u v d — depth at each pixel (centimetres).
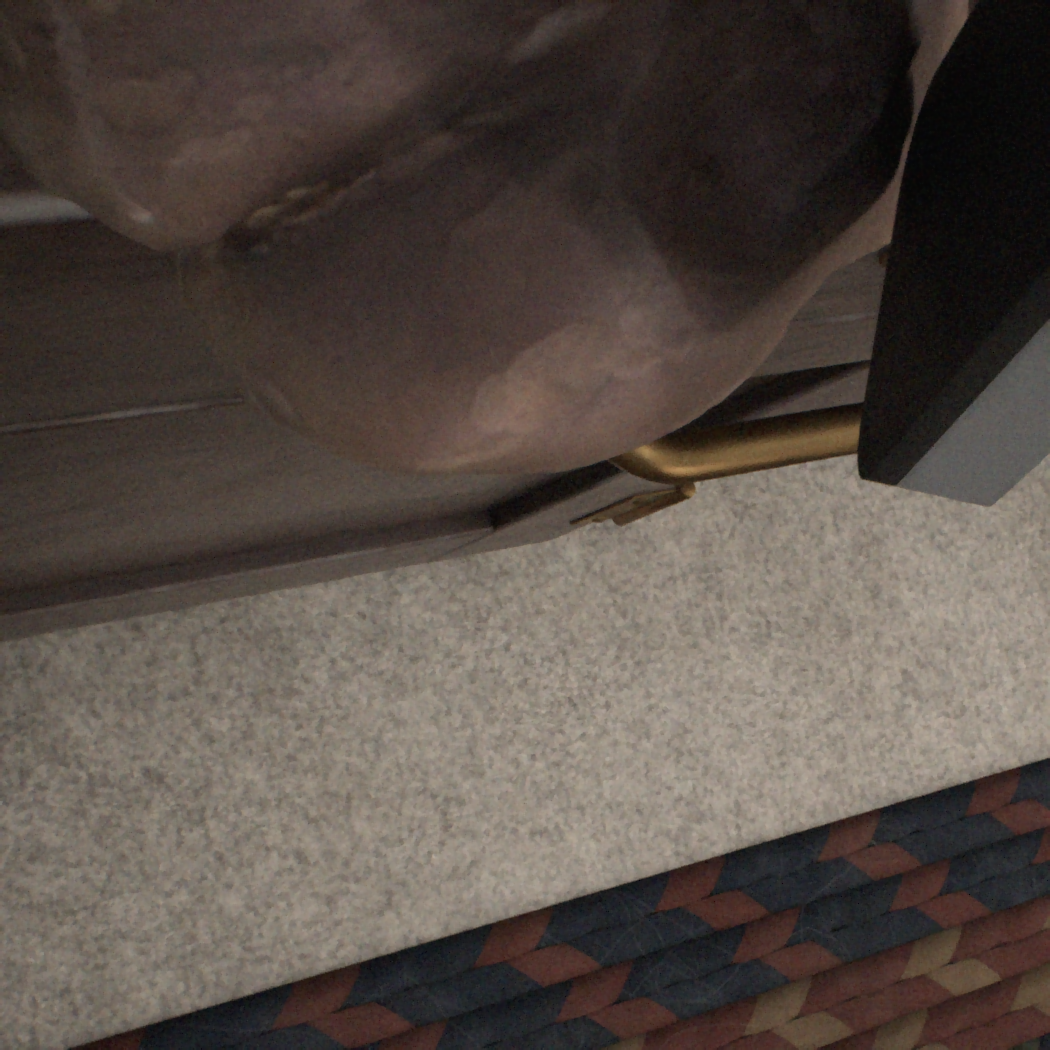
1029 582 116.7
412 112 10.9
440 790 96.3
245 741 91.7
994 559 115.5
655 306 11.7
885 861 108.3
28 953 85.7
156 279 37.1
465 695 97.6
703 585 105.3
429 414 11.7
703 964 101.8
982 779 113.0
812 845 106.1
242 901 90.7
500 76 11.0
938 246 11.3
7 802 86.1
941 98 12.0
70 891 86.9
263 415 12.0
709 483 106.3
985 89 10.9
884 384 12.0
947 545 113.9
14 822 86.1
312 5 10.0
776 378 70.3
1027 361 10.0
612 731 101.5
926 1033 108.4
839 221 12.5
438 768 96.4
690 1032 101.1
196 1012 89.0
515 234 11.3
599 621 101.9
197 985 89.2
